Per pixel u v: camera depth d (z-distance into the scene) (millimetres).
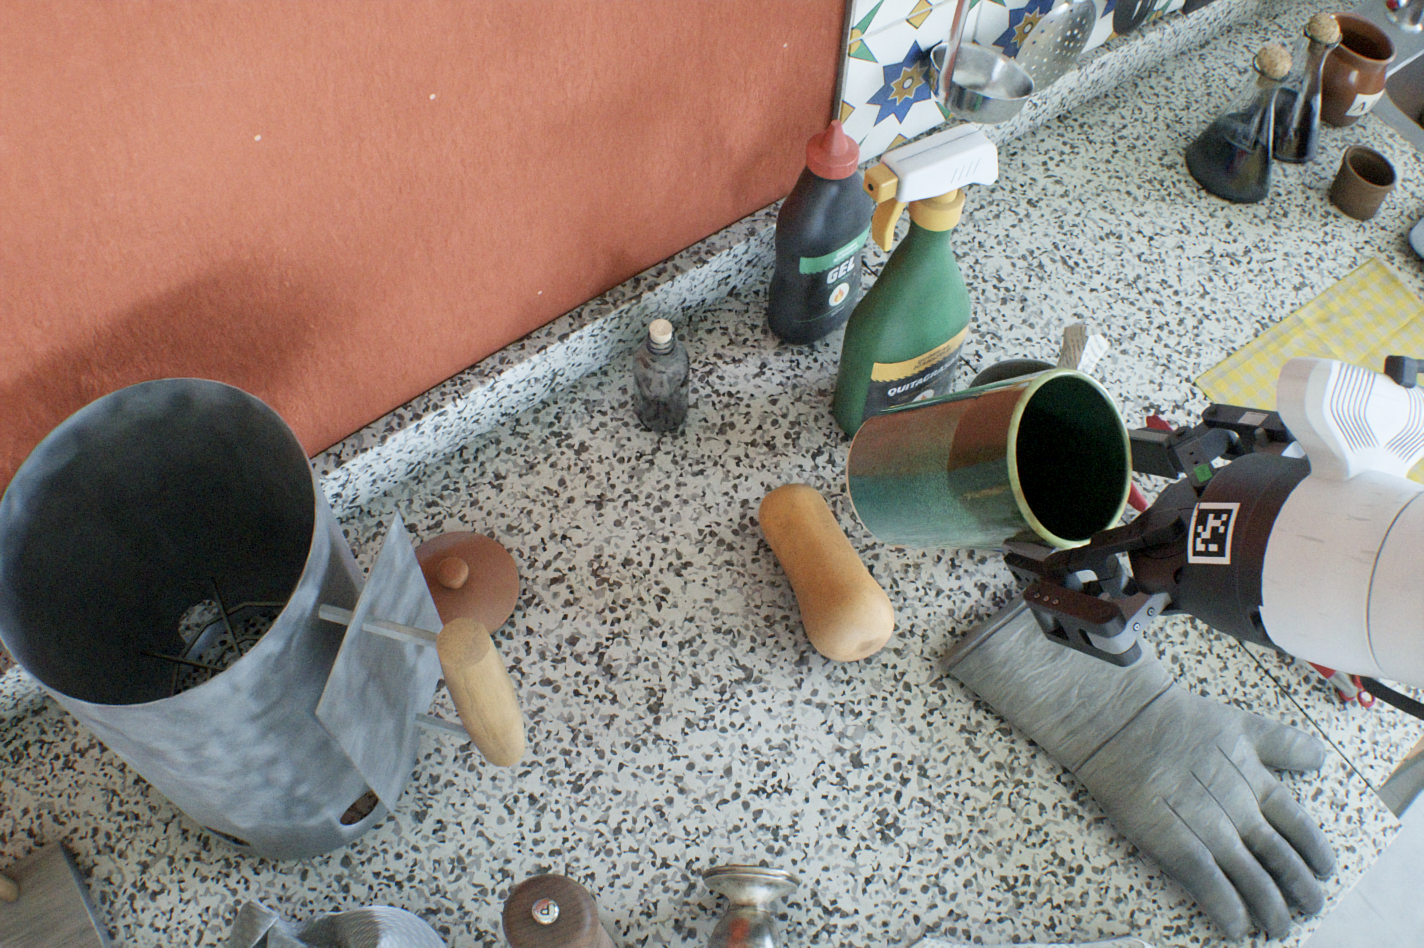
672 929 722
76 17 488
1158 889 736
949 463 567
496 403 896
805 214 852
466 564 819
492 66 686
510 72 699
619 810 764
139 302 636
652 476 898
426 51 646
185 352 687
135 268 618
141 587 717
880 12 862
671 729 795
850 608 781
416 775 771
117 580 690
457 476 894
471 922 720
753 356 959
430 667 693
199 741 554
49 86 503
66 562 634
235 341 709
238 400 613
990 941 720
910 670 821
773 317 952
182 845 734
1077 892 737
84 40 499
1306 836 729
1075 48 985
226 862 730
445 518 875
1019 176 1077
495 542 853
